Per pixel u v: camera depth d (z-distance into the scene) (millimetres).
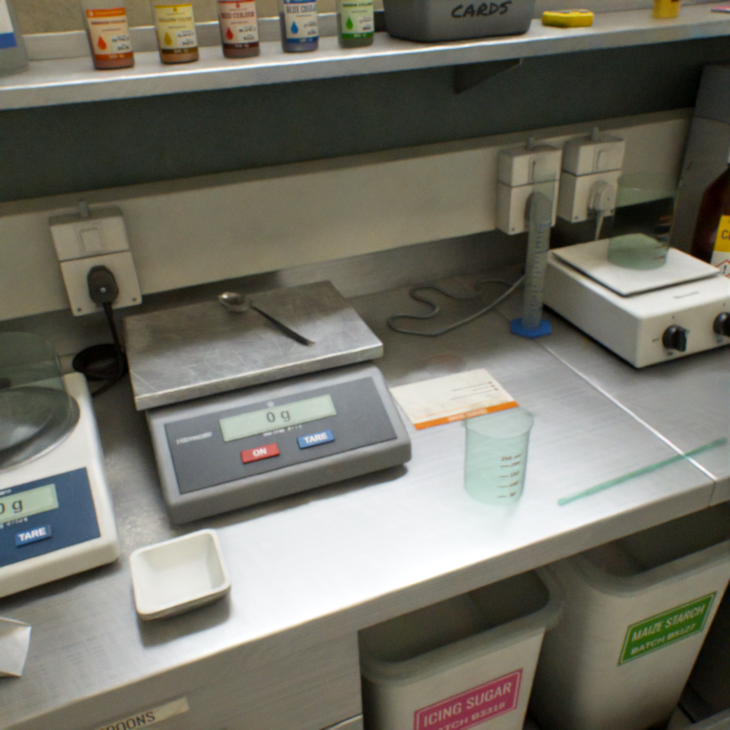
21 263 966
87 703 604
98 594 695
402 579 697
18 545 691
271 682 701
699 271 1054
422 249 1259
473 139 1198
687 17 1073
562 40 950
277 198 1057
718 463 831
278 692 712
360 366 884
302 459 791
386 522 766
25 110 963
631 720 1244
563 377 1003
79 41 925
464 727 1031
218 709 690
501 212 1191
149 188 1020
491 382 996
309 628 665
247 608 674
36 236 957
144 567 699
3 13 782
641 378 994
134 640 648
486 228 1220
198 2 979
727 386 969
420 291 1265
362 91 1121
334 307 972
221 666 645
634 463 836
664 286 1043
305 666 709
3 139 969
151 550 703
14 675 615
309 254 1119
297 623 658
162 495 817
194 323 945
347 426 822
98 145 1016
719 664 1288
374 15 1047
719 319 1009
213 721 696
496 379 1005
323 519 774
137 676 616
